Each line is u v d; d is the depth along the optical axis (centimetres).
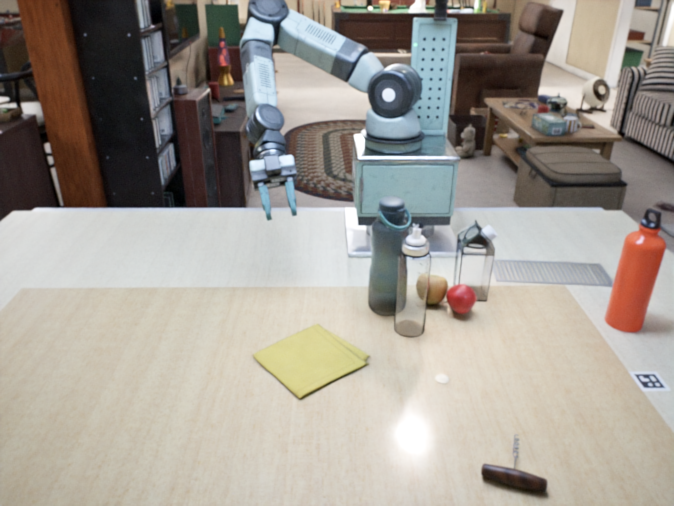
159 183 243.7
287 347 111.7
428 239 154.0
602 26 726.0
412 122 142.9
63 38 209.4
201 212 172.4
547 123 351.9
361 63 138.4
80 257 145.8
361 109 601.9
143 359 108.9
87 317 121.4
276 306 126.0
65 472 84.9
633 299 115.1
